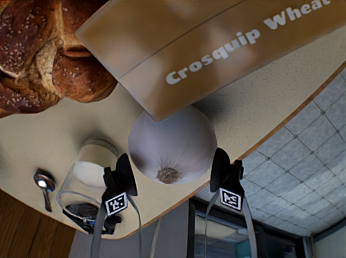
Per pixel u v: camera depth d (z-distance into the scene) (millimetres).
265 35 80
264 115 237
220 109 238
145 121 198
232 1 72
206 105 236
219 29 81
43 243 830
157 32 84
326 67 188
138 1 76
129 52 90
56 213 454
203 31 82
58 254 841
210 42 85
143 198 363
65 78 155
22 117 267
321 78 197
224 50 87
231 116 242
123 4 77
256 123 245
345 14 65
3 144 312
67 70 151
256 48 84
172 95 103
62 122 267
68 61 149
